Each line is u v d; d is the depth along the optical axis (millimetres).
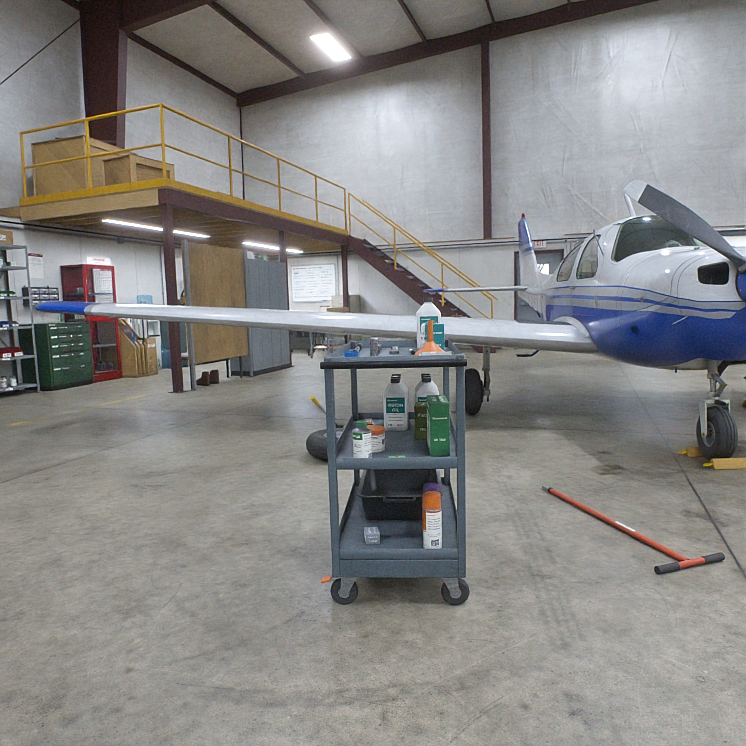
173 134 12190
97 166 8498
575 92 11939
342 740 1382
